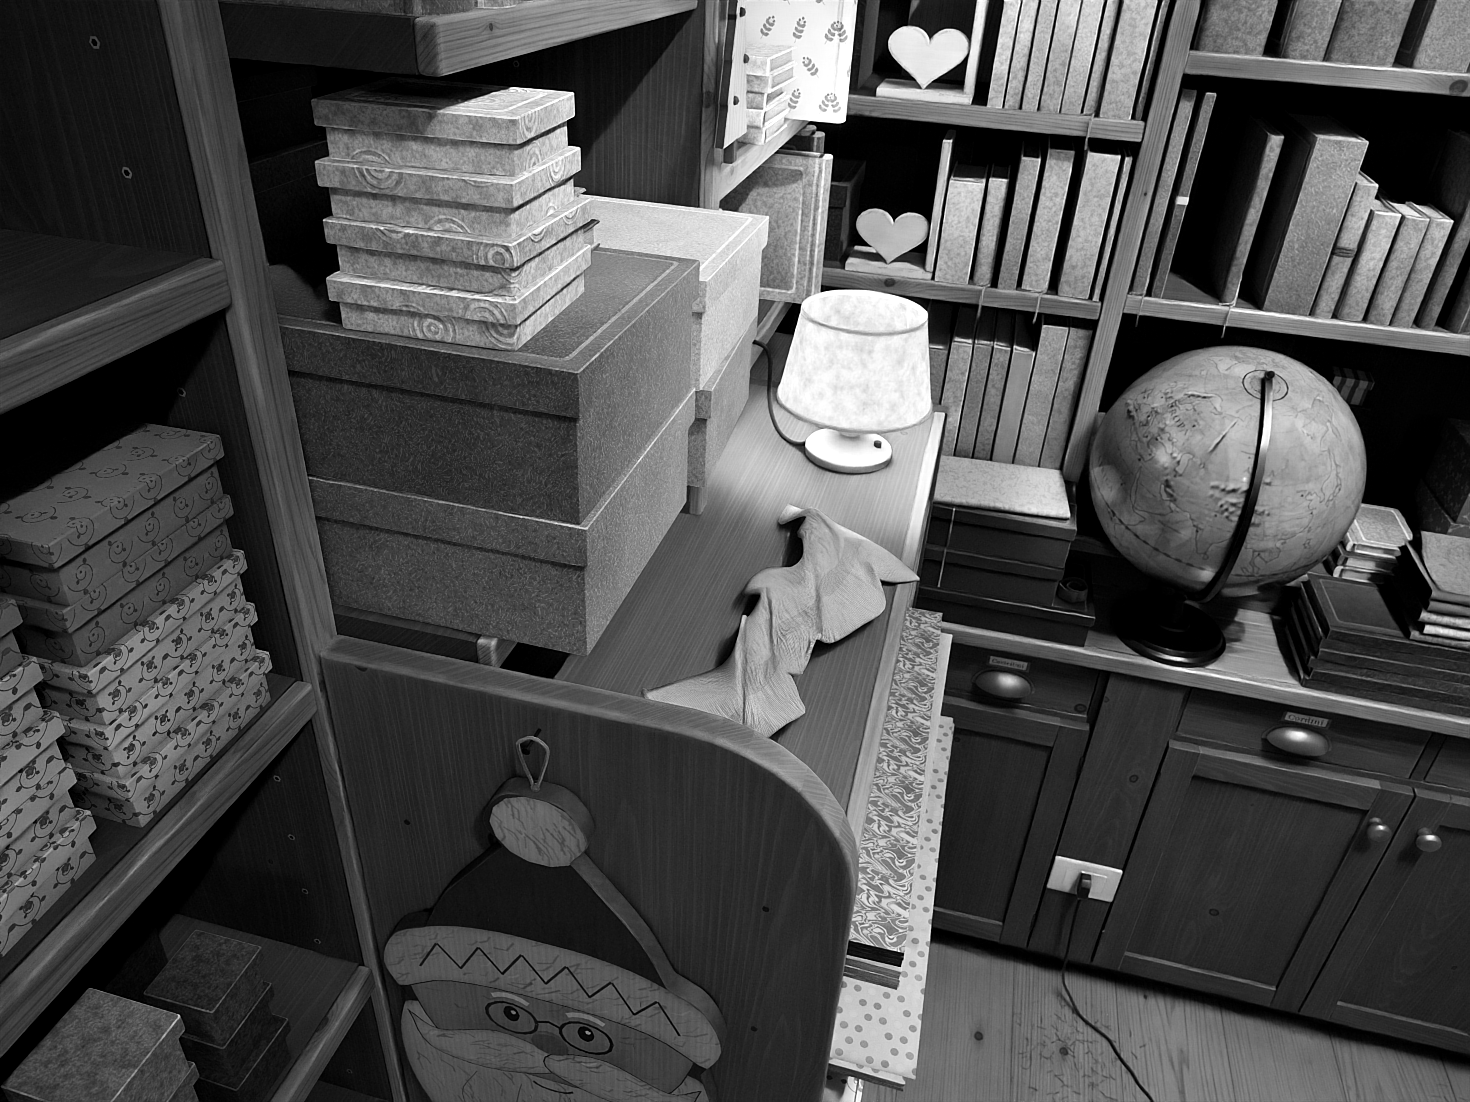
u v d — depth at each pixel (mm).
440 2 524
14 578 529
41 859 547
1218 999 2036
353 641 733
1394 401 1794
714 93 947
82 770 597
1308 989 1900
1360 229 1433
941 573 1653
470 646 718
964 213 1551
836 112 1297
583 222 666
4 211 596
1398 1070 1930
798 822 685
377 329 625
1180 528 1422
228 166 559
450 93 609
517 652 955
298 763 782
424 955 835
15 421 677
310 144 739
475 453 644
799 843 694
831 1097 998
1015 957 2099
